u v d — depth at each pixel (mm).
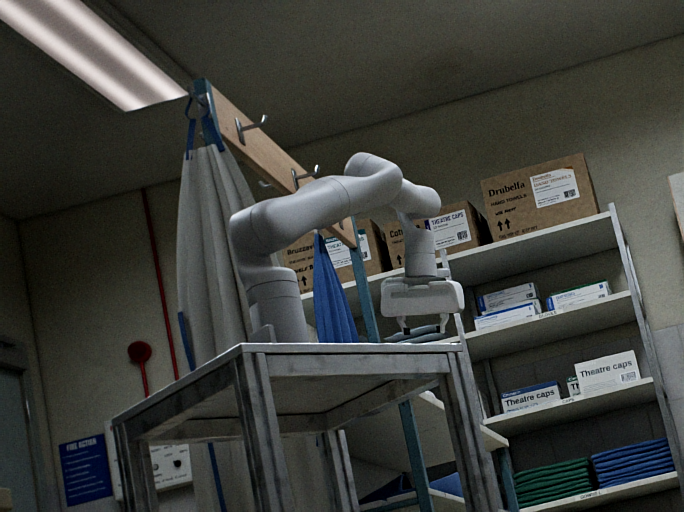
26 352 5475
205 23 4448
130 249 5609
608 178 5308
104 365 5527
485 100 5464
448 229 4985
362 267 3821
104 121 4982
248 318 2705
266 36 4618
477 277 5199
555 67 5393
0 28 4229
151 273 5572
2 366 5275
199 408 2066
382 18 4674
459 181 5416
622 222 5262
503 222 4939
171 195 5625
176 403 2080
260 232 2257
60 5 4050
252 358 1961
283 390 2240
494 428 4870
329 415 2483
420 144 5476
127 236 5623
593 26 5113
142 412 2166
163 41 4505
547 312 4787
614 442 5097
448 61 5116
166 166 5490
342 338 3612
